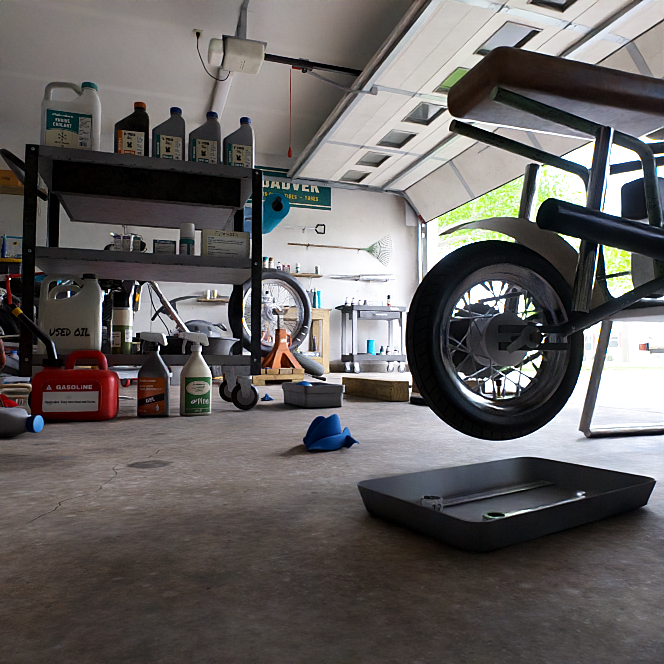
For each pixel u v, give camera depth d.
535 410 1.011
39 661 0.330
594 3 3.477
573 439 1.250
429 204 7.053
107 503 0.691
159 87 5.353
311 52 4.736
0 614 0.390
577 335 1.043
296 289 4.163
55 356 1.622
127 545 0.536
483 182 5.986
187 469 0.905
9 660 0.330
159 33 4.459
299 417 1.709
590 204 0.978
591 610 0.399
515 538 0.533
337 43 4.599
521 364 1.021
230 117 6.021
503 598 0.419
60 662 0.329
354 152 6.034
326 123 5.317
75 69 5.015
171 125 1.913
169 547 0.531
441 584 0.445
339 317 7.279
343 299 7.309
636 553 0.516
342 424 1.530
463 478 0.758
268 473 0.875
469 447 1.136
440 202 6.838
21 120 6.094
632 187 1.148
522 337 0.928
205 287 6.744
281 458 1.007
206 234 1.925
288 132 6.420
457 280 0.969
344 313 7.155
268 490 0.762
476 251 0.983
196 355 1.755
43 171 1.892
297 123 6.173
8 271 5.577
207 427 1.456
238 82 5.255
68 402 1.561
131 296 1.854
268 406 2.099
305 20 4.286
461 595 0.424
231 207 2.010
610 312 0.991
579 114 1.083
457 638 0.359
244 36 4.136
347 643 0.352
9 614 0.390
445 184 6.533
